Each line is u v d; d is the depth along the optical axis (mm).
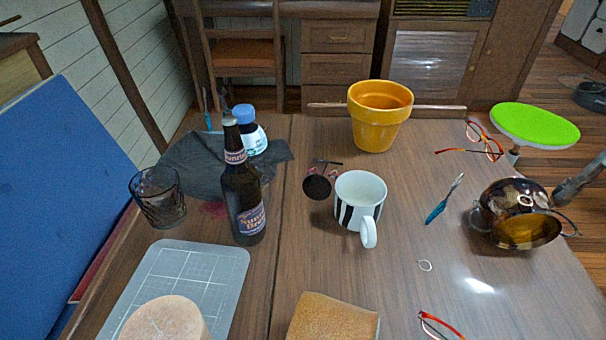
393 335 439
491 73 2069
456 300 477
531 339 434
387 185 665
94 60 1462
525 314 460
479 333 440
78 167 864
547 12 1822
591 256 1394
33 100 777
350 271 514
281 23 2328
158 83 1998
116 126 1584
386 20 1951
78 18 1373
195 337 269
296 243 555
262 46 2002
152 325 277
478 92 2158
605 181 1758
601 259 1382
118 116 1606
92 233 867
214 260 527
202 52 2120
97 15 1427
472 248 546
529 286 493
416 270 515
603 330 442
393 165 714
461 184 667
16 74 818
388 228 580
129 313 460
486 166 711
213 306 468
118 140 1586
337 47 1851
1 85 779
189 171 698
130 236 568
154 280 500
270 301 478
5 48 772
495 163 718
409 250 544
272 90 2575
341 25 1772
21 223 698
